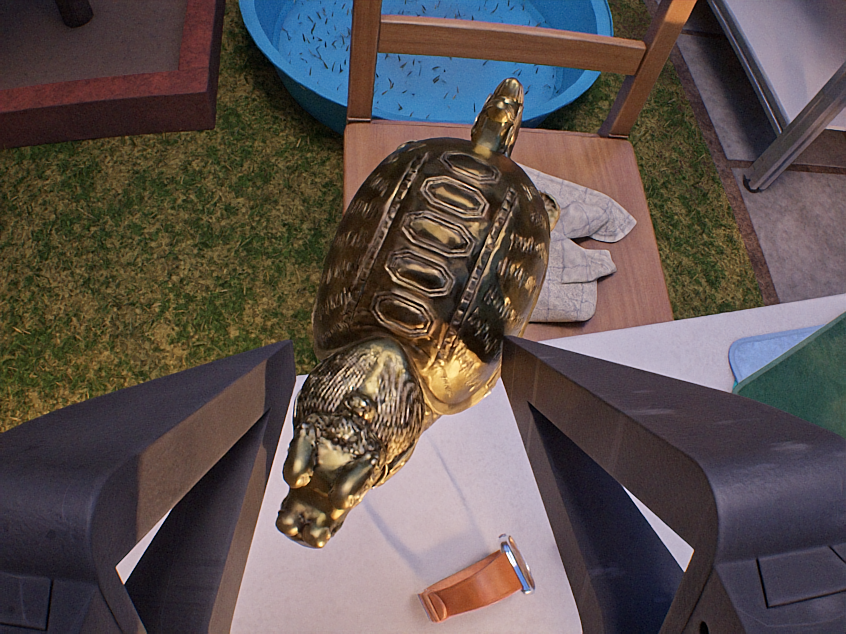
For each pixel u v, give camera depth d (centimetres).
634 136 150.8
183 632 7.9
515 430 42.1
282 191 127.8
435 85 146.8
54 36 129.2
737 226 145.1
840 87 113.3
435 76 148.0
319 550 37.2
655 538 9.3
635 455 7.2
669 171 148.2
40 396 105.2
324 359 12.2
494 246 12.2
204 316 116.4
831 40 148.9
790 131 131.0
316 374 11.8
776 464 5.7
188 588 8.4
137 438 6.6
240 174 129.6
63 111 117.6
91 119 121.9
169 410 7.6
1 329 108.5
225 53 142.3
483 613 37.1
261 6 134.0
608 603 8.4
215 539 9.1
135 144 128.5
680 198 145.4
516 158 85.2
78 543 5.1
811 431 6.3
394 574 37.3
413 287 12.0
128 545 5.8
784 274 141.8
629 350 45.8
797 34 146.1
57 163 124.2
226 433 8.9
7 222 117.2
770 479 5.6
